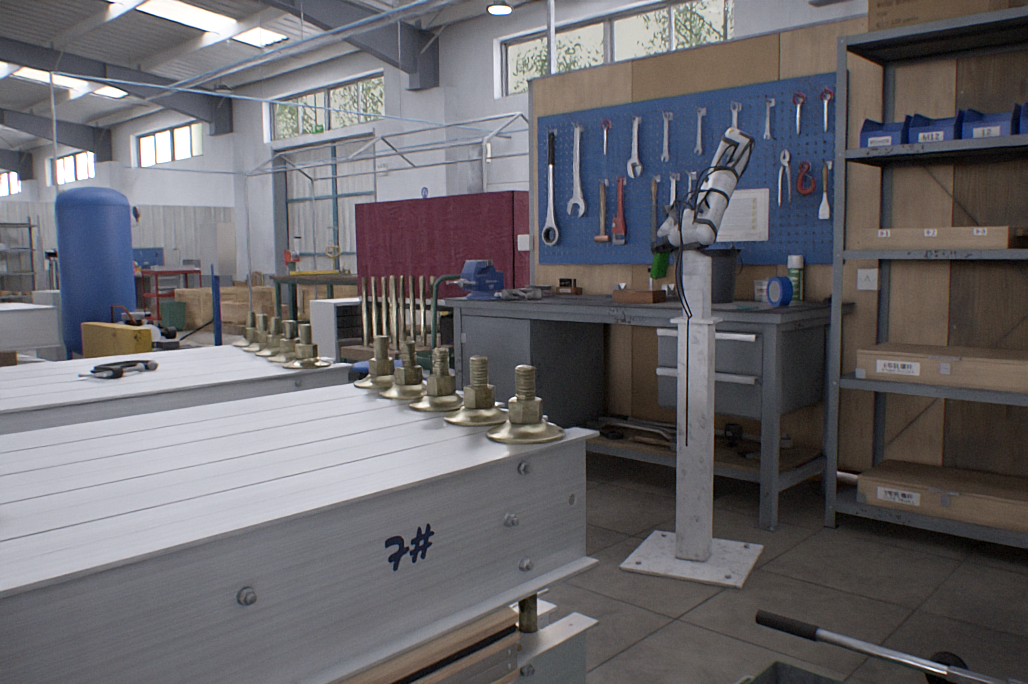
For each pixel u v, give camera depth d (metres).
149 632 0.951
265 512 1.053
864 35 2.876
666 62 3.994
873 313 3.427
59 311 6.785
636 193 4.152
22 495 1.133
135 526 1.000
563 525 1.501
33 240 13.356
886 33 2.825
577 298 4.033
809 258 3.574
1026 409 3.066
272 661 1.074
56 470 1.268
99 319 6.349
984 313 3.139
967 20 2.649
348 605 1.159
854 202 3.442
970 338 3.180
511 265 4.874
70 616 0.885
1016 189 3.028
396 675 1.148
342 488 1.159
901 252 2.857
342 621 1.153
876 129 3.115
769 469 3.090
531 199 4.676
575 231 4.436
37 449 1.409
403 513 1.223
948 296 3.222
